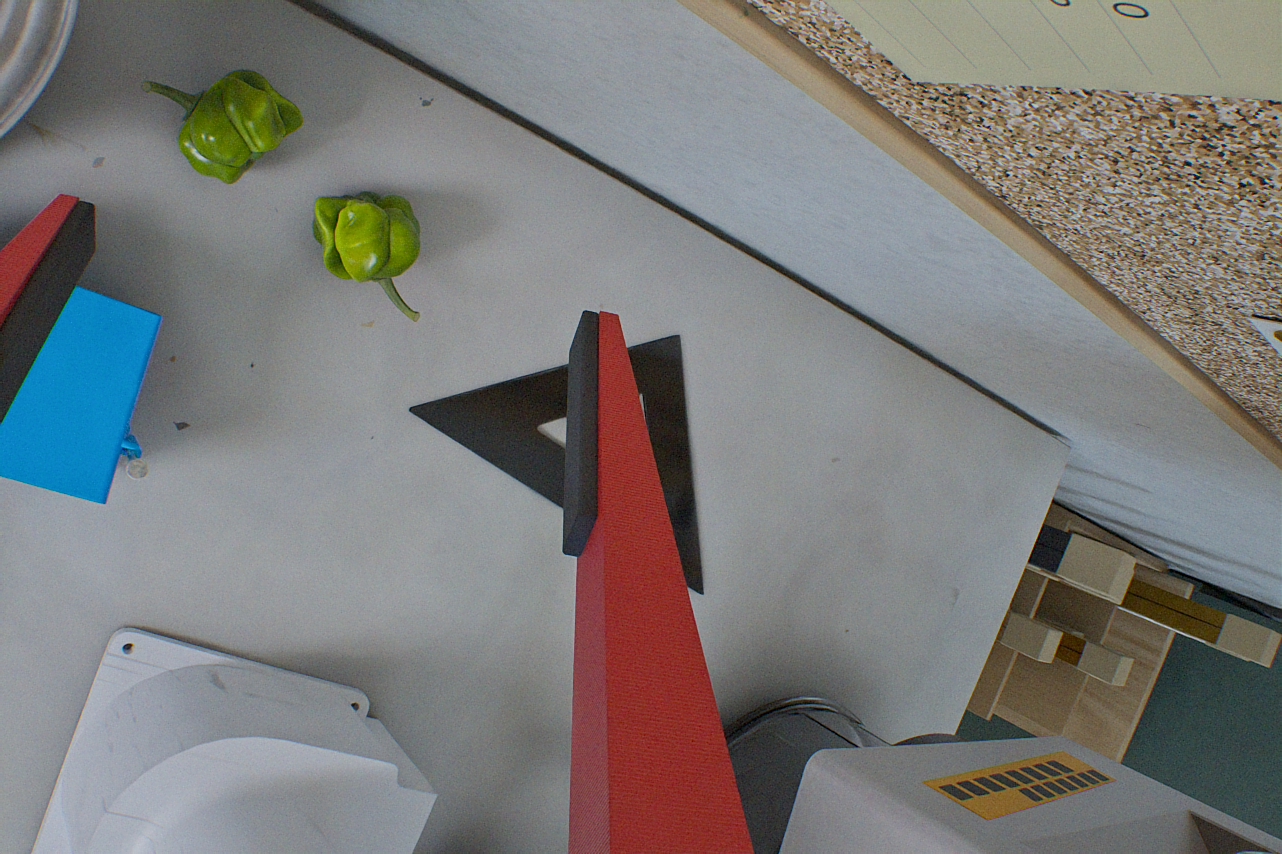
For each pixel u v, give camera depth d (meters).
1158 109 0.212
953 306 0.536
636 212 0.552
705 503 0.619
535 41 0.387
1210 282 0.299
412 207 0.487
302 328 0.472
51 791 0.450
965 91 0.248
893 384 0.681
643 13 0.318
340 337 0.482
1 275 0.104
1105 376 0.541
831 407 0.656
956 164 0.301
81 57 0.396
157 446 0.447
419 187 0.486
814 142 0.375
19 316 0.103
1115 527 1.399
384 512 0.513
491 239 0.512
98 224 0.414
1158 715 1.650
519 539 0.557
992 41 0.210
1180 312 0.340
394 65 0.467
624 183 0.546
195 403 0.453
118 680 0.452
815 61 0.266
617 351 0.126
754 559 0.649
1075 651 1.371
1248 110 0.195
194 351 0.448
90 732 0.442
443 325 0.508
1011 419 0.756
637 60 0.364
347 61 0.455
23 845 0.447
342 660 0.517
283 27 0.437
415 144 0.481
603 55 0.373
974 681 0.803
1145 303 0.348
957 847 0.441
